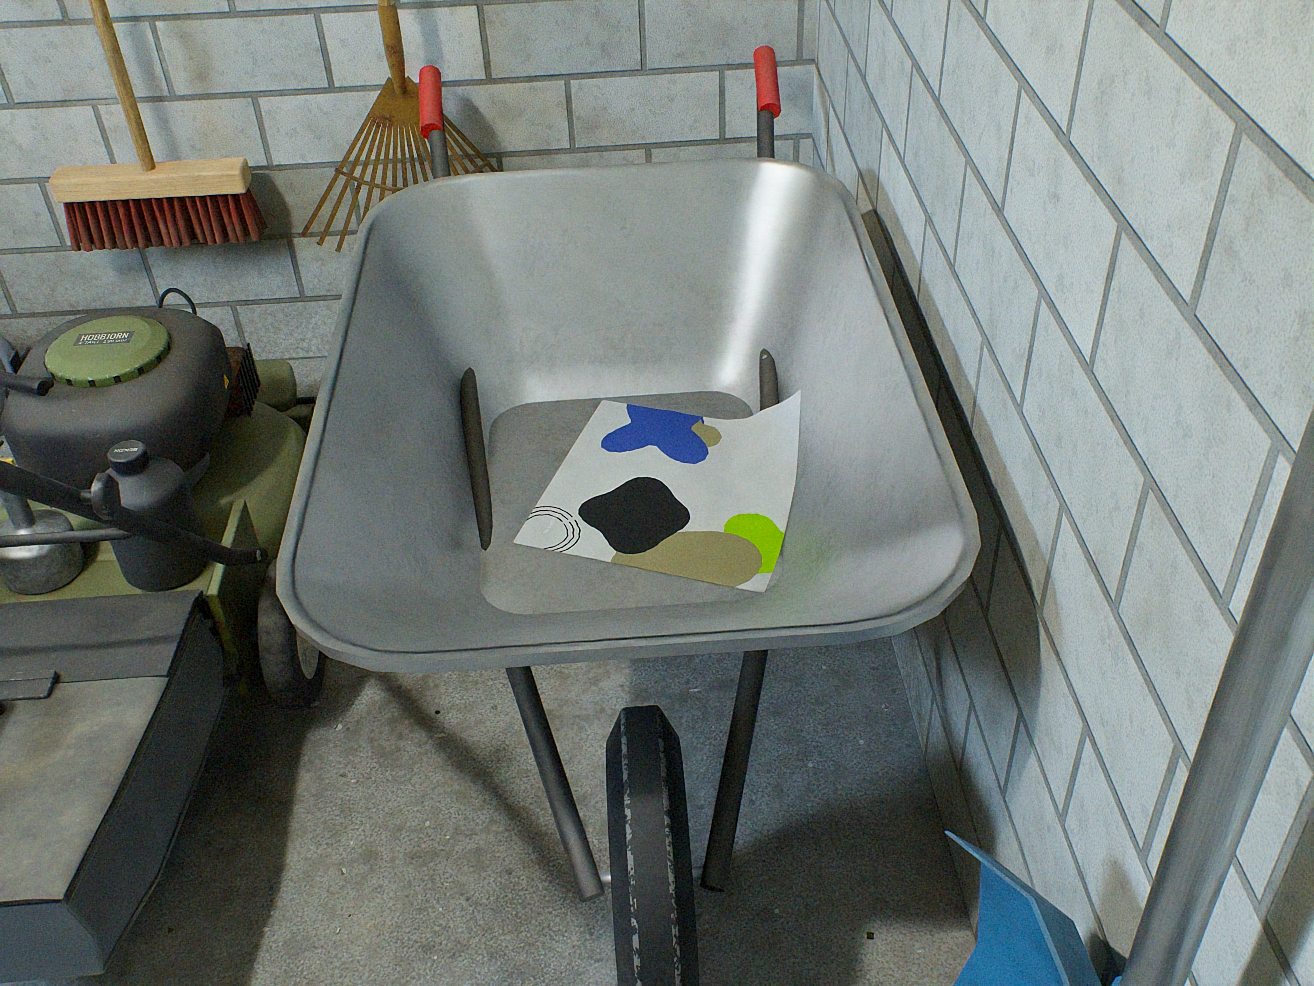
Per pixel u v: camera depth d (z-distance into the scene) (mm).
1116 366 927
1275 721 605
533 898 1516
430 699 1759
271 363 2177
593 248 1702
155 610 1553
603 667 1792
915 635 1649
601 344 1721
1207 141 768
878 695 1734
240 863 1570
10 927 1238
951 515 1149
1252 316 727
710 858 1323
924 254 1468
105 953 1295
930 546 1163
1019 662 1209
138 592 1719
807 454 1504
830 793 1614
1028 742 1199
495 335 1711
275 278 2316
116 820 1312
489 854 1565
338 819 1613
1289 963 739
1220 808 646
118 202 2118
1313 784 697
